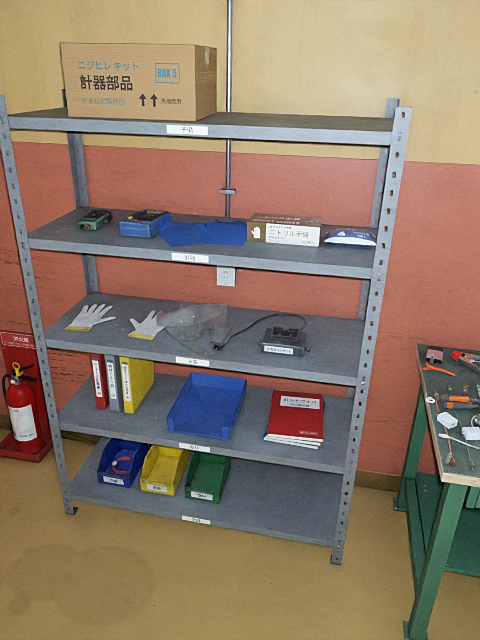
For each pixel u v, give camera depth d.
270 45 1.734
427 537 1.962
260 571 2.035
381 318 2.069
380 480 2.415
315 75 1.745
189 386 2.272
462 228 1.856
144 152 1.978
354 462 1.831
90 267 2.229
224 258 1.602
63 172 2.083
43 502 2.334
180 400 2.154
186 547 2.130
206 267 2.132
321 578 2.012
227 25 1.716
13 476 2.477
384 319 2.068
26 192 2.155
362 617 1.872
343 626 1.840
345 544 2.157
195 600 1.920
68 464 2.558
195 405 2.167
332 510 2.164
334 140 1.389
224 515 2.130
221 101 1.843
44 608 1.882
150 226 1.729
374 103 1.744
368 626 1.842
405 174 1.818
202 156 1.939
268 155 1.887
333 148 1.833
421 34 1.632
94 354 2.025
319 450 1.932
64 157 2.054
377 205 1.869
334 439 1.991
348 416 2.124
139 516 2.272
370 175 1.844
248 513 2.142
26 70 1.939
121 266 2.213
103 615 1.862
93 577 1.998
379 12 1.630
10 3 1.849
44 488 2.411
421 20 1.617
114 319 2.038
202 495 2.184
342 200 1.902
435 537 1.582
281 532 2.058
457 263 1.913
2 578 1.988
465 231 1.859
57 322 2.006
